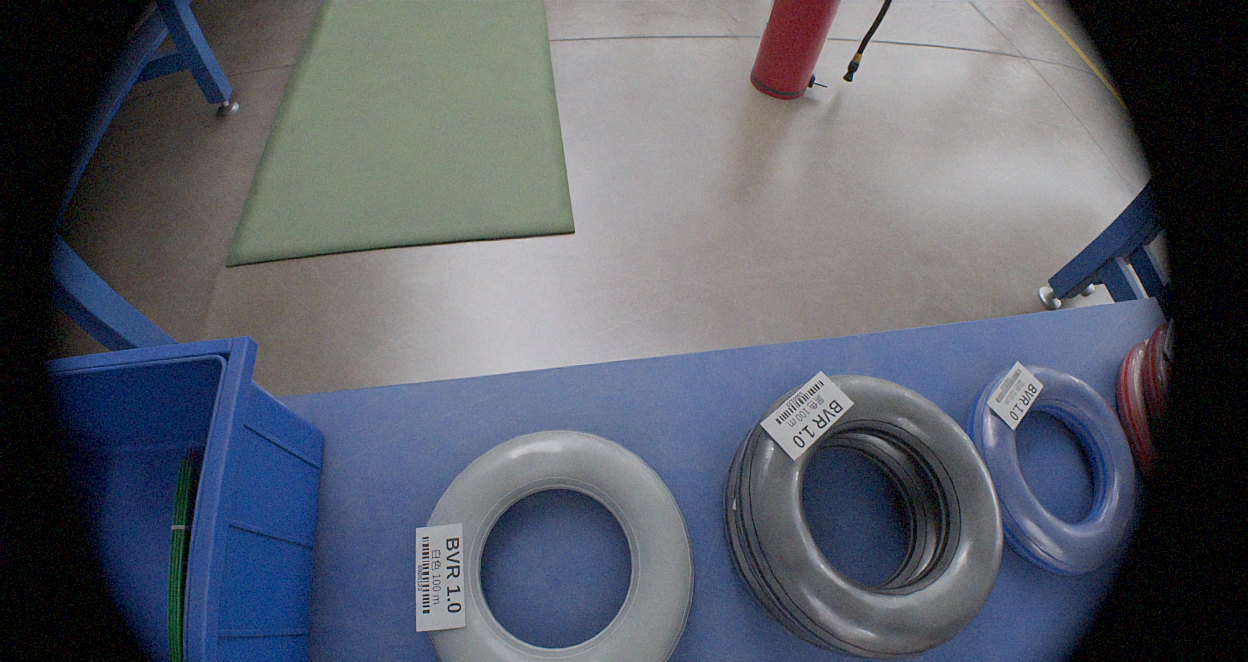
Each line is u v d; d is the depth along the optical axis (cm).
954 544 32.5
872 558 39.4
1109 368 49.6
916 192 85.1
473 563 35.2
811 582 30.3
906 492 39.5
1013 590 38.0
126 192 78.1
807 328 69.7
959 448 35.0
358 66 95.8
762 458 34.5
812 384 36.9
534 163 82.9
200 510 25.0
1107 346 51.1
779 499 32.8
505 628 36.0
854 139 91.3
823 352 49.0
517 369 64.6
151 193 77.9
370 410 43.9
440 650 31.8
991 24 124.5
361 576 37.1
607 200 80.1
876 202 83.1
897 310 72.0
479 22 105.0
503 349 65.9
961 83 105.3
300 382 62.2
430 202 77.6
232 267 70.7
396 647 34.8
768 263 75.2
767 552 31.7
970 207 84.3
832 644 29.7
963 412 46.3
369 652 34.4
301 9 109.1
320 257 72.1
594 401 45.3
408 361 64.4
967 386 47.8
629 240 76.2
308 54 98.0
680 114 91.9
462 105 89.9
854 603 29.7
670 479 42.1
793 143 89.5
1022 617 36.8
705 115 92.2
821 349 49.1
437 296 69.6
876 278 74.8
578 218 77.9
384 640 34.9
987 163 91.1
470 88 92.6
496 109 89.6
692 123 90.8
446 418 43.9
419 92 91.6
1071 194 89.0
